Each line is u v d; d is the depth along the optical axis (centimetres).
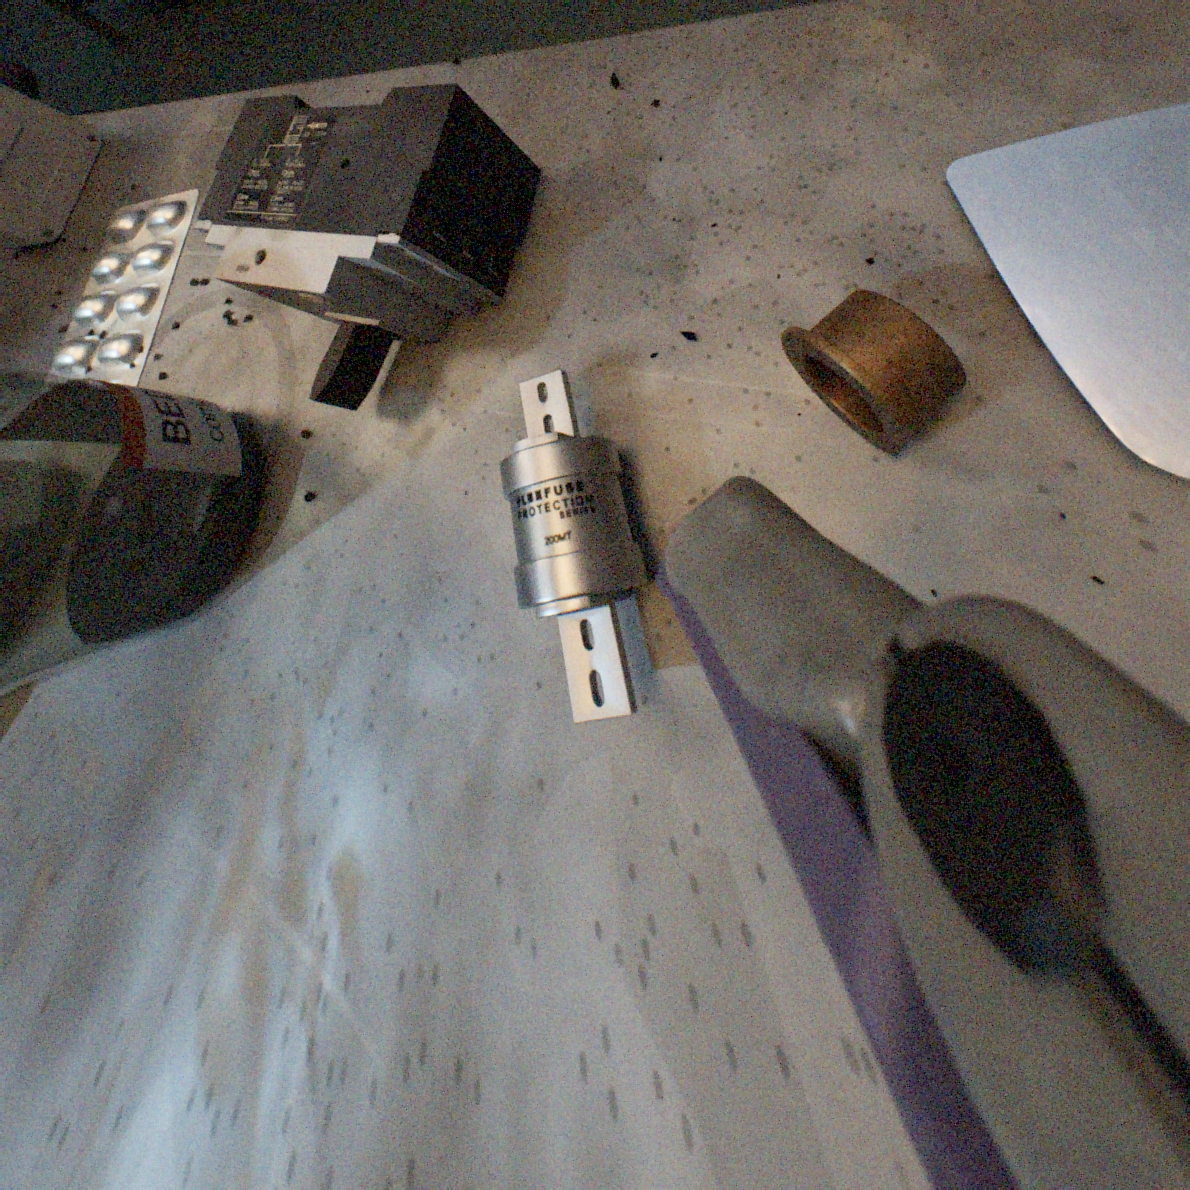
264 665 18.7
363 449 20.3
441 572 17.5
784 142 18.3
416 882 15.2
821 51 19.1
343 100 28.9
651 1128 13.0
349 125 19.1
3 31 332.9
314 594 18.9
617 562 13.5
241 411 23.4
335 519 19.7
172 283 28.7
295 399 22.5
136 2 277.9
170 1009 16.9
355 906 15.6
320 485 20.4
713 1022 12.9
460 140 17.9
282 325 24.4
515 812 14.7
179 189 31.8
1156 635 12.2
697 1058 12.9
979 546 13.0
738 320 16.8
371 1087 14.8
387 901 15.4
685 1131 12.9
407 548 18.2
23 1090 17.9
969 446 13.6
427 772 15.7
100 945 18.1
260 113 21.5
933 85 17.1
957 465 13.6
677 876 13.3
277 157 20.0
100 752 20.1
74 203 35.7
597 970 13.6
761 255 17.2
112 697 20.7
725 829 13.2
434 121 17.5
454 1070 14.2
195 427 20.1
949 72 17.1
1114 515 12.6
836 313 13.8
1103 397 12.6
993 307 14.4
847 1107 12.3
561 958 13.8
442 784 15.5
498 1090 13.9
